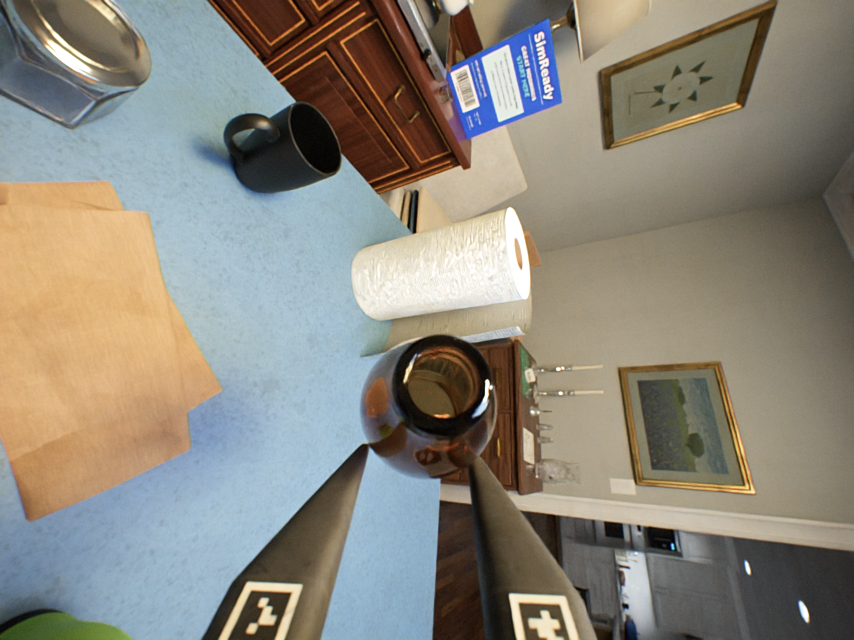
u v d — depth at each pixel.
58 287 0.263
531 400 1.948
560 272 2.392
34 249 0.255
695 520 1.601
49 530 0.255
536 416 2.011
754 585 4.177
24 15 0.218
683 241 2.090
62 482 0.256
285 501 0.433
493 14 1.199
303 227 0.519
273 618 0.102
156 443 0.307
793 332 1.695
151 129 0.351
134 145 0.336
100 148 0.312
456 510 2.742
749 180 1.788
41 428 0.251
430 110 1.018
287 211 0.496
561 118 1.540
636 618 5.492
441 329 0.634
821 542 1.401
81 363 0.268
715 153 1.653
